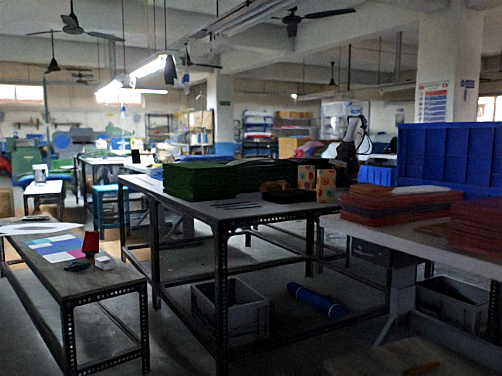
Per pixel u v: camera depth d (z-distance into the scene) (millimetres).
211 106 10342
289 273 3166
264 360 1953
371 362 1015
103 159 4926
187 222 3918
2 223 2874
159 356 1990
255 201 1997
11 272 2819
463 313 2082
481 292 2278
